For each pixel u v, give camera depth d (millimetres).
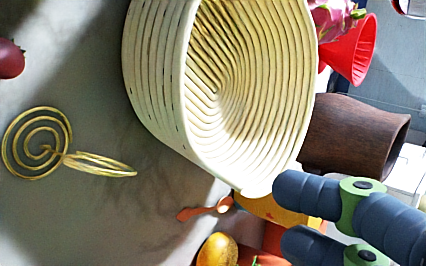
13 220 300
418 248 105
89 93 326
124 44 316
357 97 3250
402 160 2337
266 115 533
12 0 256
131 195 404
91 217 366
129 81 327
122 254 418
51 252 339
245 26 495
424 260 104
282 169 501
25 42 270
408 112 3104
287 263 612
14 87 272
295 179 137
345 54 649
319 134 627
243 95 521
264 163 503
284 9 438
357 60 731
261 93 534
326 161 644
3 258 302
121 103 358
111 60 335
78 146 331
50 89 295
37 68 282
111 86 343
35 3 268
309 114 523
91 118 335
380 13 3007
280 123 532
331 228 2167
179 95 291
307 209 135
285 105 533
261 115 535
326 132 624
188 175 481
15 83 272
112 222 392
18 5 260
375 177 625
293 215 551
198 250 554
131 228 419
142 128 390
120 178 384
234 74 492
